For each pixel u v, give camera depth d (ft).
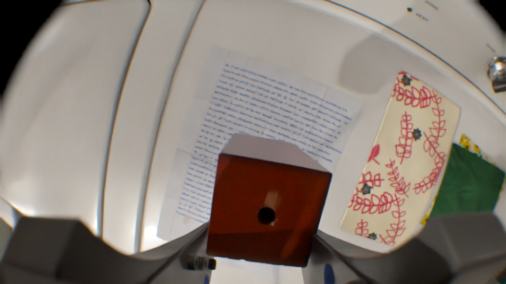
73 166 1.123
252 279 1.327
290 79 1.010
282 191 0.337
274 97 1.038
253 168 0.324
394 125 1.047
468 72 0.816
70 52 0.908
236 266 1.302
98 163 1.120
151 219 1.234
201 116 1.069
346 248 0.284
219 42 0.960
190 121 1.076
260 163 0.323
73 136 1.068
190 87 1.028
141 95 1.023
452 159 1.077
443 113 1.009
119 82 1.000
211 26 0.933
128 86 1.007
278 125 1.076
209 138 1.100
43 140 1.071
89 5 0.818
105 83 0.986
